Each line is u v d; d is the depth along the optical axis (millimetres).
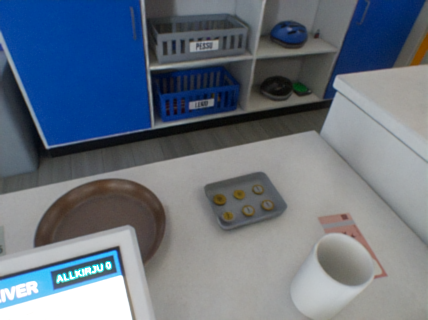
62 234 456
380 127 529
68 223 472
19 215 484
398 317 391
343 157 639
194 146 1796
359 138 583
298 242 475
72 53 1269
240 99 1920
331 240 369
